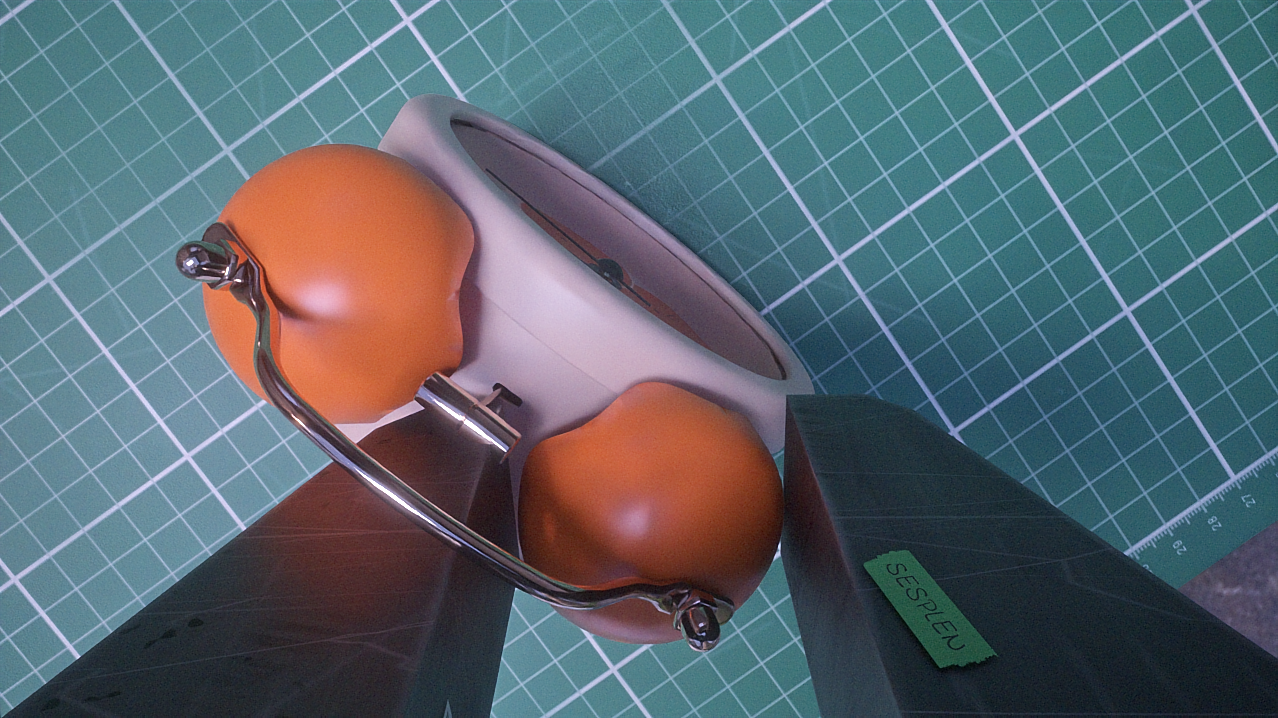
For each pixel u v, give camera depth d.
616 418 0.104
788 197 0.198
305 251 0.094
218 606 0.076
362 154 0.102
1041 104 0.199
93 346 0.195
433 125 0.122
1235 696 0.063
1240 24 0.199
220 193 0.193
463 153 0.120
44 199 0.192
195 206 0.193
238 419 0.198
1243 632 0.215
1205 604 0.214
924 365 0.203
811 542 0.096
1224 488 0.209
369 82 0.192
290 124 0.192
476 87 0.193
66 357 0.195
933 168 0.199
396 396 0.103
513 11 0.192
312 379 0.098
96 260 0.193
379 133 0.193
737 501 0.102
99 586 0.200
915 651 0.068
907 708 0.063
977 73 0.197
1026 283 0.202
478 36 0.192
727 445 0.103
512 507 0.115
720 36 0.194
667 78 0.195
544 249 0.109
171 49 0.190
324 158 0.101
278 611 0.075
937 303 0.202
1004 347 0.203
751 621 0.207
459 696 0.081
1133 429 0.206
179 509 0.199
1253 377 0.206
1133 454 0.207
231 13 0.190
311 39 0.191
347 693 0.066
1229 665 0.066
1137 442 0.207
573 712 0.207
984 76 0.197
